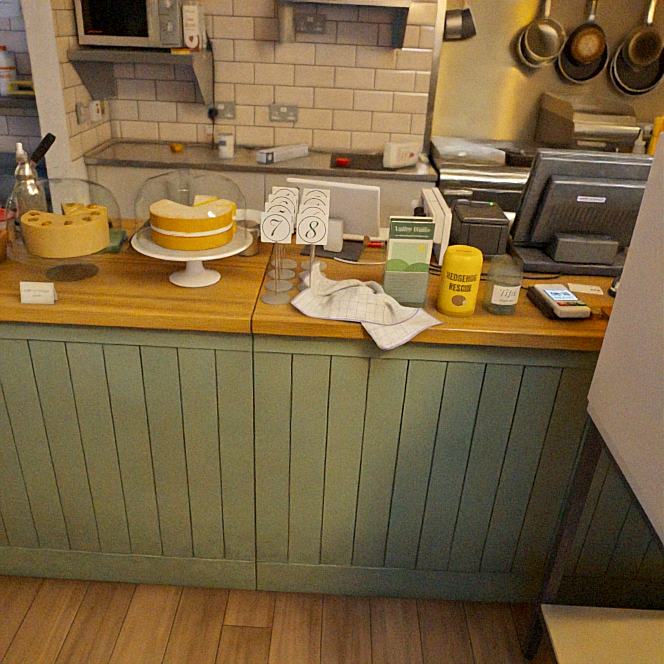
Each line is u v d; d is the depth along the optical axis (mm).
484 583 1805
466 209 1825
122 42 2722
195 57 2687
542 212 1688
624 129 2832
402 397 1520
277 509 1697
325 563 1788
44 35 2524
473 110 3384
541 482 1632
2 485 1684
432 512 1688
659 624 1526
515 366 1472
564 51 3211
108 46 2971
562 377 1483
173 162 2891
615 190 1620
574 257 1714
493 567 1779
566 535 1461
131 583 1842
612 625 1519
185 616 1750
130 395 1537
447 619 1780
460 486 1644
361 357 1471
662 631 1507
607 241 1694
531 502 1664
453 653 1683
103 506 1709
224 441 1595
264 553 1775
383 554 1765
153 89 3141
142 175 2943
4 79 3030
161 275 1601
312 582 1820
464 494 1656
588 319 1478
